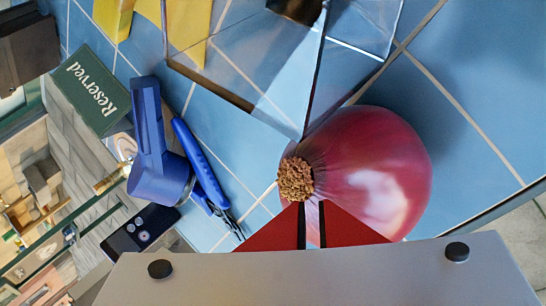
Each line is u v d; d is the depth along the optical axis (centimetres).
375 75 20.5
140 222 44.0
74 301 181.0
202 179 35.8
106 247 41.0
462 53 16.7
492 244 8.4
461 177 20.2
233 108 29.4
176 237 218.1
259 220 35.7
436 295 7.3
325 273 8.6
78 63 39.0
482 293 7.1
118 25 30.5
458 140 19.2
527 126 16.1
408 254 8.7
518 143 16.9
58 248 260.0
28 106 310.3
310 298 7.9
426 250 8.7
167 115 36.1
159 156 33.2
